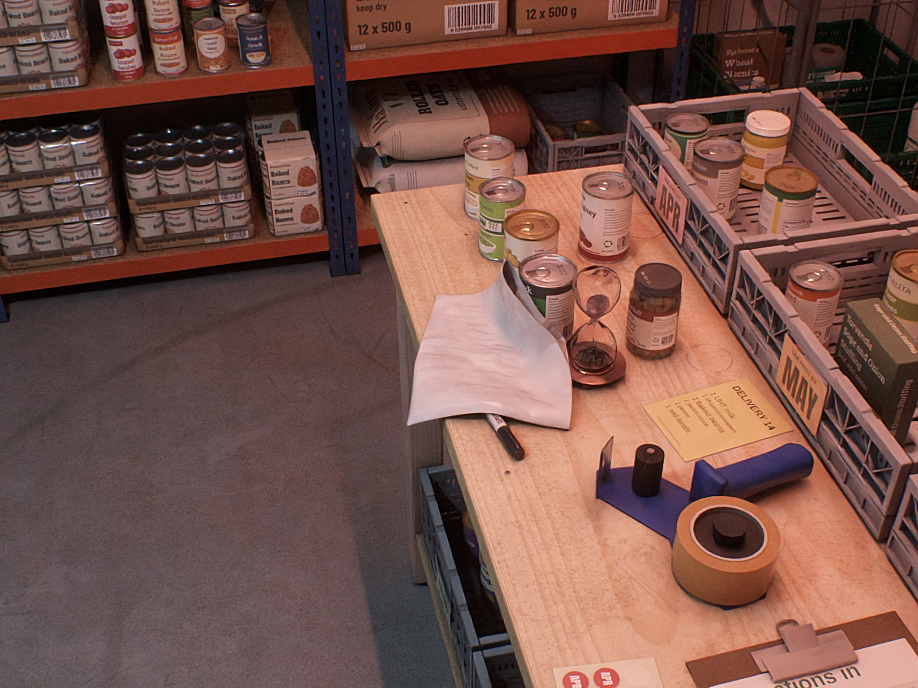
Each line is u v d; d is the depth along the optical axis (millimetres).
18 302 3061
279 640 2186
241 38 2710
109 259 2968
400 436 2634
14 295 3087
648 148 1729
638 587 1185
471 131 3045
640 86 3539
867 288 1534
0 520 2435
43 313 3021
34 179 2796
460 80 3191
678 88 3023
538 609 1164
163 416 2695
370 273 3153
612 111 3397
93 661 2149
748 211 1740
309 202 3003
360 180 3274
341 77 2791
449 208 1776
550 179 1844
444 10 2806
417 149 3039
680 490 1291
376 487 2506
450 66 2841
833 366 1277
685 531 1170
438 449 2066
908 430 1351
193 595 2273
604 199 1587
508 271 1465
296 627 2210
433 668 2133
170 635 2196
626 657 1117
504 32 2879
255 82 2752
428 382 1428
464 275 1633
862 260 1557
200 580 2303
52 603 2258
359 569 2323
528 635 1139
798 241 1496
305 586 2290
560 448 1351
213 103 3259
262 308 3029
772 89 3115
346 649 2168
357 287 3101
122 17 2609
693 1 2880
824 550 1222
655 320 1435
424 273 1638
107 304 3050
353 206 3016
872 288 1536
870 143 3227
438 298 1580
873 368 1255
